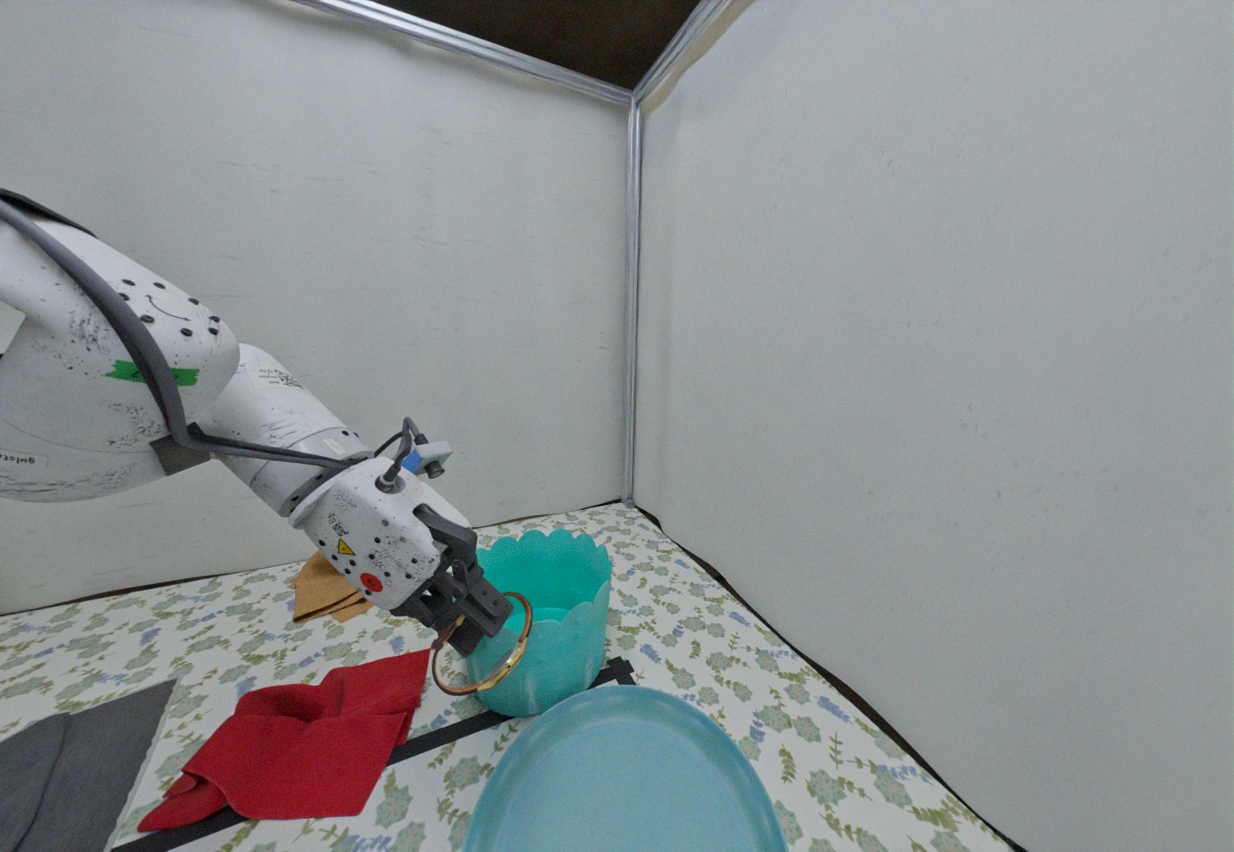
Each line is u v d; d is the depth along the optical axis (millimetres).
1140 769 246
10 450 191
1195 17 205
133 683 422
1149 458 231
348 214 594
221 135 516
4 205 166
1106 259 237
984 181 292
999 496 294
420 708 400
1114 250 234
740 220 531
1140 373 230
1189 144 210
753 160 498
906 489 363
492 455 770
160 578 592
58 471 202
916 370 347
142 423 208
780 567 504
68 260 166
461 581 293
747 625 527
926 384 340
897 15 337
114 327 181
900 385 361
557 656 380
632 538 753
